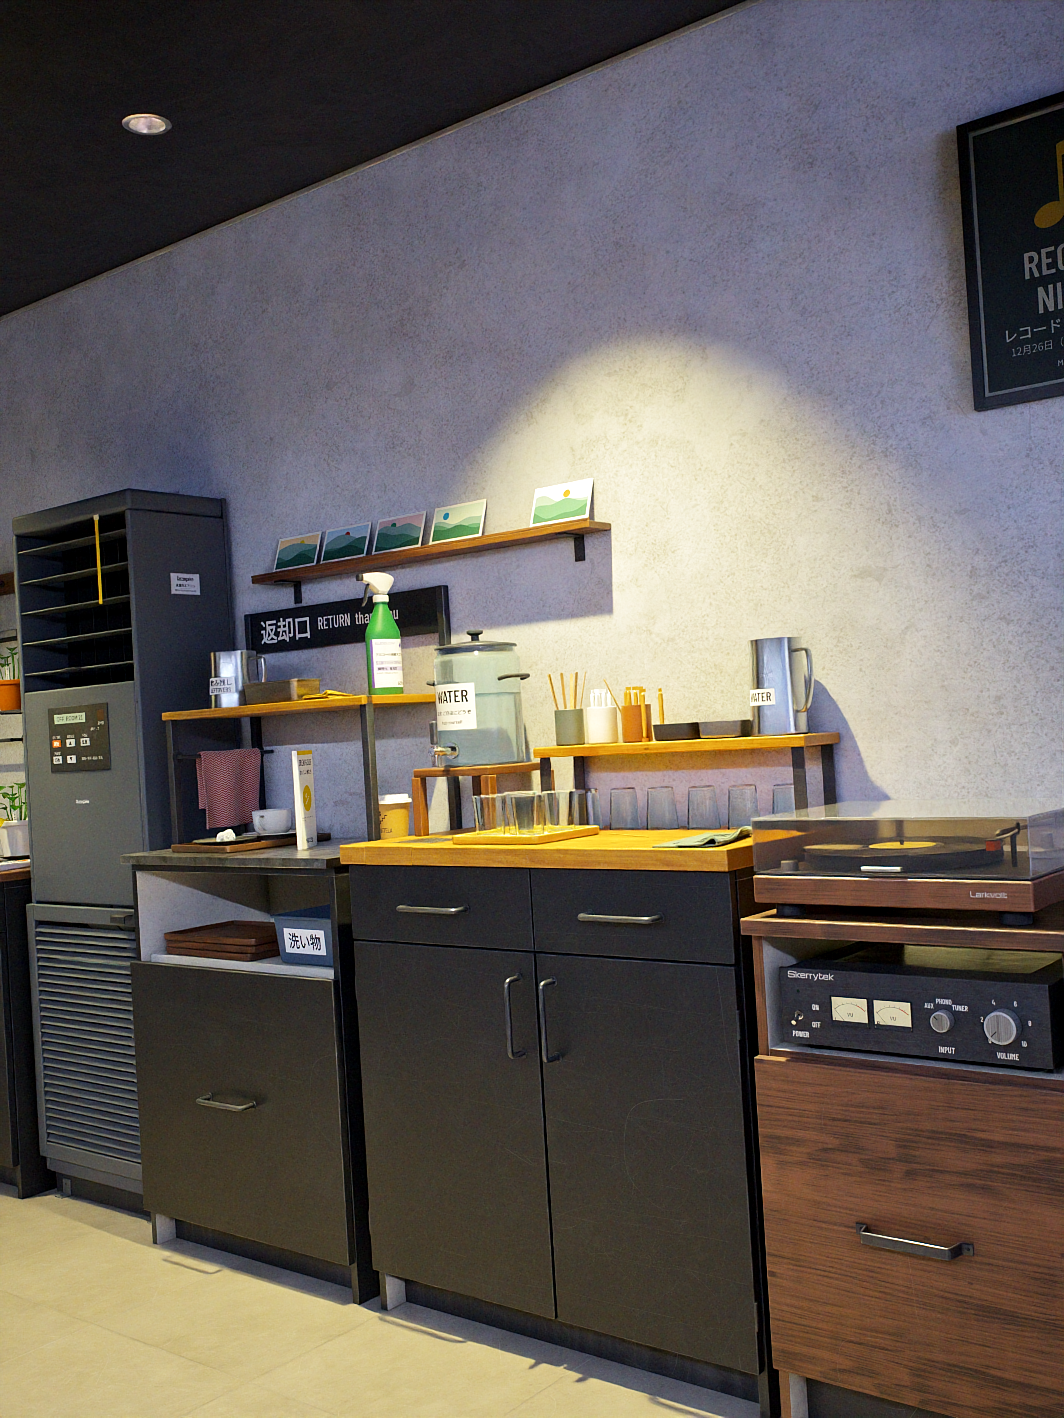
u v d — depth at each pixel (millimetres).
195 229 3510
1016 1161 1865
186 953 3092
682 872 2228
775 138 2525
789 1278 2084
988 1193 1890
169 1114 3062
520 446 2913
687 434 2659
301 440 3328
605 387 2774
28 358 4035
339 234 3228
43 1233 3257
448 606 3046
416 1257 2620
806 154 2488
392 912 2633
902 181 2378
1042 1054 1861
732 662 2613
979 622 2318
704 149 2618
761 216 2548
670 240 2670
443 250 3030
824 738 2432
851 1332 2023
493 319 2949
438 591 3042
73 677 3613
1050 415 2236
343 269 3223
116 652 3507
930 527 2365
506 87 2836
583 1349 2468
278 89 2786
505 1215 2480
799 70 2492
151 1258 3055
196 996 2992
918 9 2352
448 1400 2323
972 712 2330
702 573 2648
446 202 3021
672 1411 2241
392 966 2637
